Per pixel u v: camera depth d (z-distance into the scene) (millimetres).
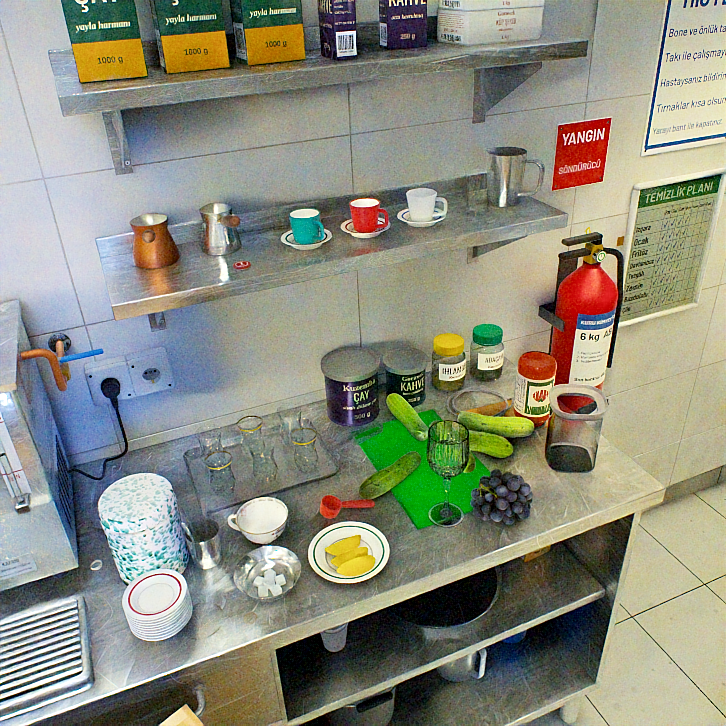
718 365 2276
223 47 1083
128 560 1148
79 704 1009
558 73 1524
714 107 1740
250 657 1105
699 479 2561
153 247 1233
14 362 1043
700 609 2139
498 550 1234
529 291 1794
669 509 2524
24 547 1140
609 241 1822
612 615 1608
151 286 1181
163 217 1265
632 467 1410
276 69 1066
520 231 1377
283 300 1523
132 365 1398
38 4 1095
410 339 1715
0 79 1123
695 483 2564
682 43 1610
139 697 1049
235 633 1105
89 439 1497
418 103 1429
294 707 1382
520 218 1392
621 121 1653
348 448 1509
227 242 1283
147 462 1498
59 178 1229
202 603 1160
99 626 1128
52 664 1034
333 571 1195
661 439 2347
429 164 1506
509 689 1746
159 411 1533
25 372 1136
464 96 1462
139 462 1499
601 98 1600
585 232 1774
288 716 1366
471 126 1502
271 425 1597
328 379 1541
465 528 1284
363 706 1537
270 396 1631
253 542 1278
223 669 1128
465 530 1279
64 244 1286
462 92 1456
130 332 1419
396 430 1552
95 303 1362
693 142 1768
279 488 1403
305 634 1132
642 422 2258
